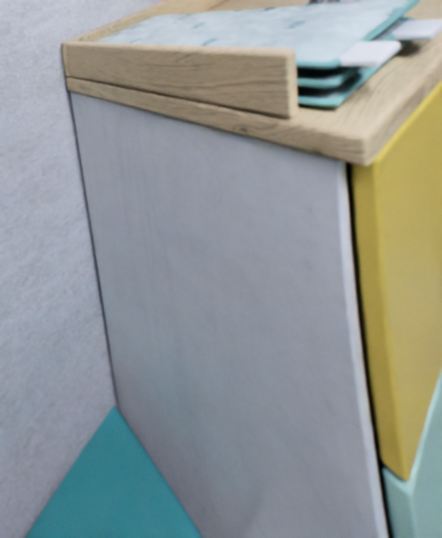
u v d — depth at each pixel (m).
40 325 0.690
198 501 0.638
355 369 0.371
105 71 0.562
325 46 0.367
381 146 0.326
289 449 0.458
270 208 0.393
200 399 0.569
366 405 0.383
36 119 0.654
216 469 0.579
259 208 0.403
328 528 0.445
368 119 0.328
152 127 0.510
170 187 0.509
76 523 0.597
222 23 0.547
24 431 0.683
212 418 0.557
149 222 0.568
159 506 0.591
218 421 0.548
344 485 0.414
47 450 0.718
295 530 0.484
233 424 0.524
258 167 0.391
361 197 0.345
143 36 0.601
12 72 0.617
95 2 0.723
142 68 0.491
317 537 0.460
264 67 0.355
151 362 0.659
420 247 0.408
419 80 0.377
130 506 0.597
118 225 0.644
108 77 0.559
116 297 0.710
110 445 0.661
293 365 0.422
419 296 0.409
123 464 0.637
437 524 0.435
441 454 0.452
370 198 0.340
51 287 0.700
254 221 0.412
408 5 0.436
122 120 0.563
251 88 0.371
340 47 0.364
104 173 0.643
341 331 0.370
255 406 0.483
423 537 0.406
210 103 0.420
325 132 0.329
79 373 0.758
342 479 0.414
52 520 0.606
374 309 0.363
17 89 0.625
